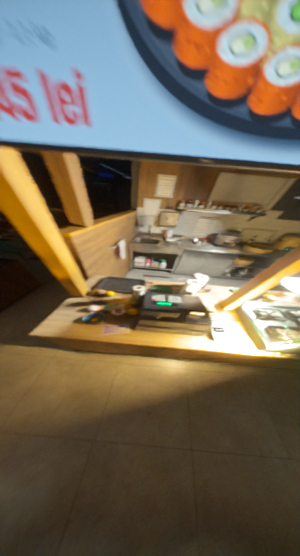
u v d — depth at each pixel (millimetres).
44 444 860
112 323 812
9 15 187
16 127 277
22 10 184
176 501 730
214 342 753
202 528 675
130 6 177
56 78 226
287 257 588
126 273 2754
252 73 209
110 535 646
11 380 1128
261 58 199
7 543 615
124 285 1155
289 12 173
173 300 829
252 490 775
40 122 269
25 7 182
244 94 225
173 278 2762
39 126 274
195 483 781
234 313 964
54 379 1156
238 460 862
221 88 222
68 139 286
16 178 389
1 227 4091
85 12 182
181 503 727
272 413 1071
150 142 281
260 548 646
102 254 1365
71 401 1044
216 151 284
